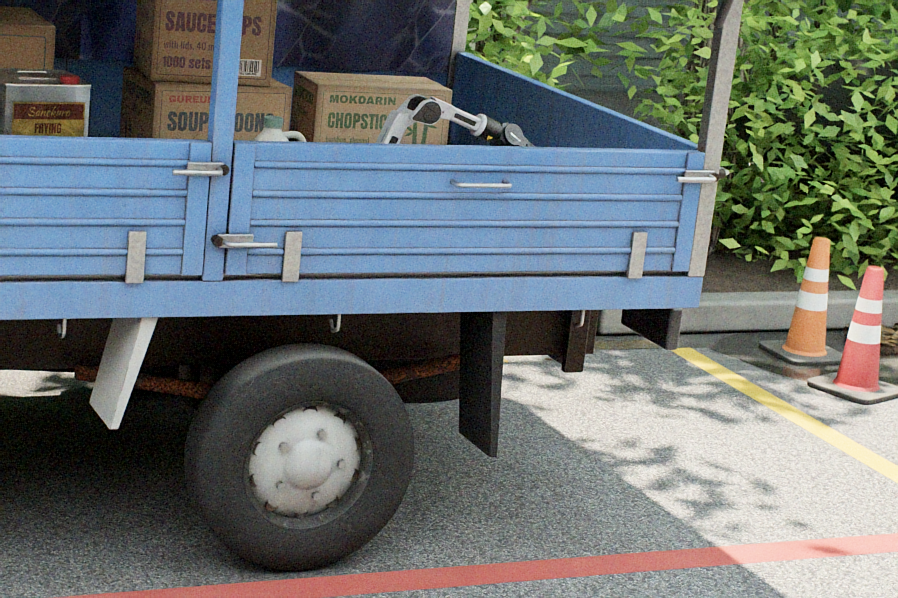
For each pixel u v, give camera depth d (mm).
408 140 6046
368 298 4796
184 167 4512
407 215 4774
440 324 5389
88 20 5922
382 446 4974
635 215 5036
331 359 4860
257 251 4633
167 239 4543
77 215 4441
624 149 4991
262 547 4911
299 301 4724
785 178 8092
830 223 8779
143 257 4519
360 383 4898
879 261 8535
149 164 4469
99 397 4752
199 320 5100
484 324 5027
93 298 4513
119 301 4540
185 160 4503
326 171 4657
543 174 4895
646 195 5026
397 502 5045
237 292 4652
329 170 4659
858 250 8810
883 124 8579
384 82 6063
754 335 7699
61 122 5011
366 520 5011
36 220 4400
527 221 4907
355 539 5016
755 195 8156
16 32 5336
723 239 8168
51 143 4372
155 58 5617
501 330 4995
